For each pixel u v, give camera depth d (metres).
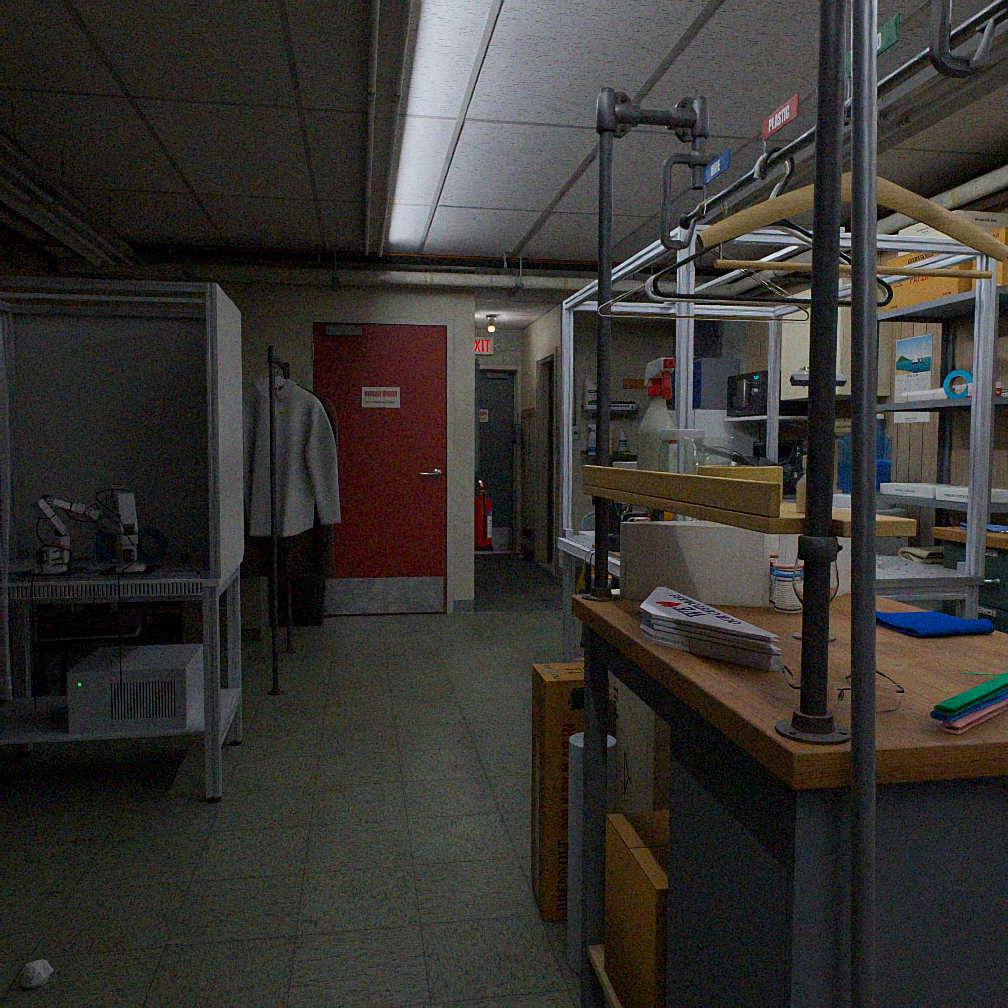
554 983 1.898
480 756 3.279
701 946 1.126
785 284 5.700
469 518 6.024
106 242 4.125
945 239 2.627
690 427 2.513
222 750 3.331
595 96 3.085
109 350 3.262
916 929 0.912
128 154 3.730
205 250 5.260
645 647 1.283
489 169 3.903
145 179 4.081
